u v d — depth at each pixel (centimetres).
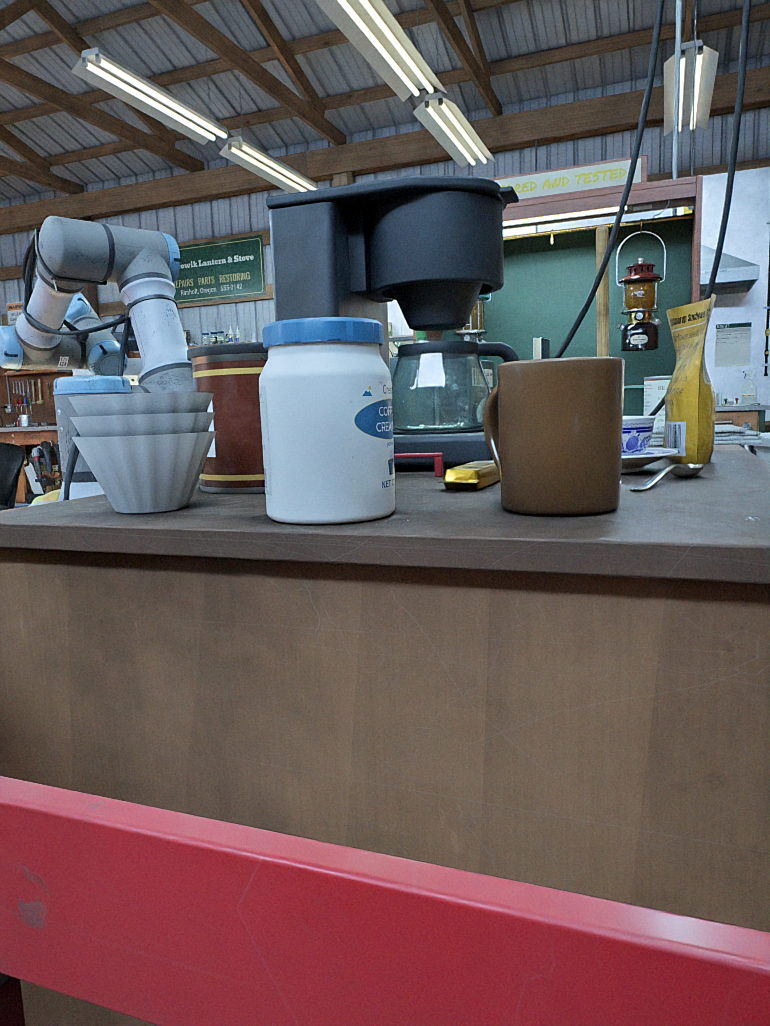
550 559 37.7
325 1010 9.0
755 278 507.4
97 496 66.8
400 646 43.3
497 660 41.2
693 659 37.3
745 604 36.0
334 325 43.2
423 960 8.4
